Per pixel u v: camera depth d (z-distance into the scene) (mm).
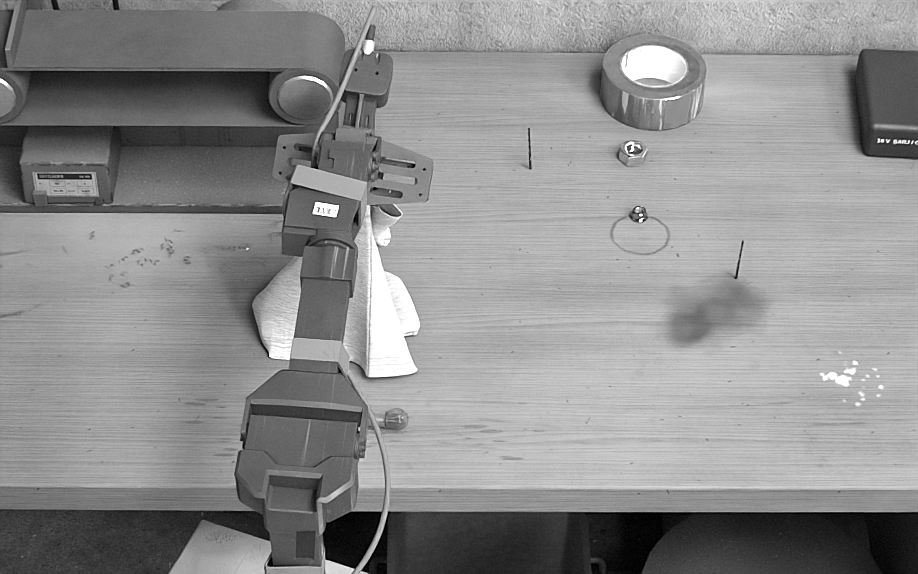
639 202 2438
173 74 2382
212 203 2404
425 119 2535
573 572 3010
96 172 2365
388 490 1881
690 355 2269
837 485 2144
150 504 2148
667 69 2581
